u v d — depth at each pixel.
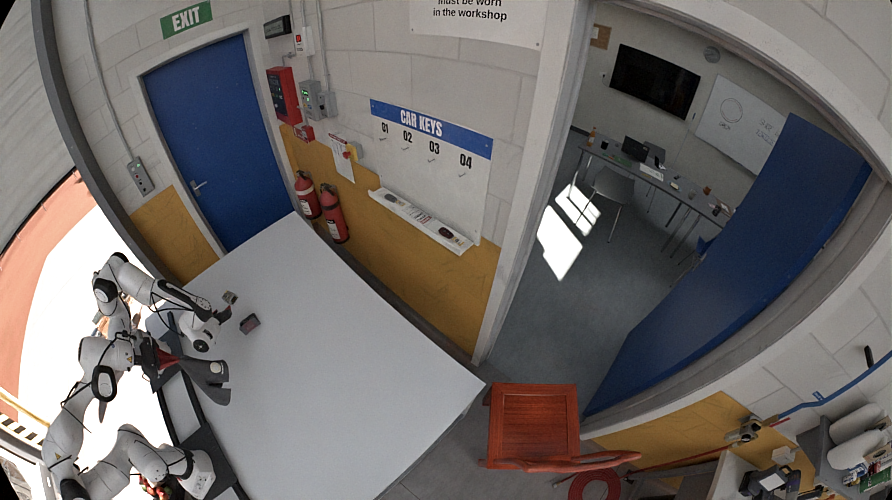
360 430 0.849
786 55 0.158
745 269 0.680
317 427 0.833
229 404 0.817
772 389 0.414
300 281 1.293
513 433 1.168
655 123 3.727
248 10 1.103
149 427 1.057
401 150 1.061
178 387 0.794
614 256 2.638
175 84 1.078
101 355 0.284
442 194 1.045
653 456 1.024
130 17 0.464
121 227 0.948
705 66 2.545
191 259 1.687
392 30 0.739
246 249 1.418
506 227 0.932
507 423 1.206
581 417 1.576
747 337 0.519
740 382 0.513
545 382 1.771
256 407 0.838
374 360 1.050
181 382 0.815
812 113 1.410
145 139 1.004
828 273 0.249
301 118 1.585
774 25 0.146
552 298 2.273
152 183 1.160
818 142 0.321
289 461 0.718
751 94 2.181
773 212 0.590
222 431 0.728
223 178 1.782
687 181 2.531
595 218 3.051
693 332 0.878
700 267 1.213
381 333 1.137
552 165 0.767
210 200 1.764
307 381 0.955
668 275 2.473
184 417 0.709
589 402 1.648
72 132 0.432
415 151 1.008
